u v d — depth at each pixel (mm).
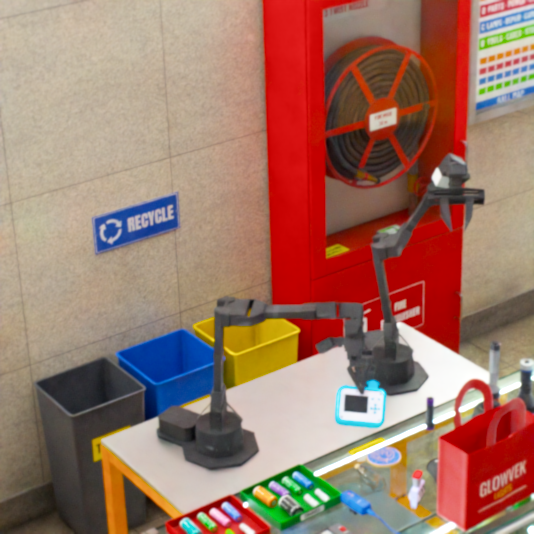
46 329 4914
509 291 6267
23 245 4743
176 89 4881
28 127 4600
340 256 5215
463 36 5189
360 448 3788
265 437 4033
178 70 4858
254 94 5081
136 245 5011
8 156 4595
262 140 5174
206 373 5002
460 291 5661
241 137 5114
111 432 4851
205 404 4197
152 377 5208
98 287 4980
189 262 5175
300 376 4321
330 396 4215
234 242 5265
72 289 4919
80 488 4878
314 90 4873
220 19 4885
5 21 4424
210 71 4936
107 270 4977
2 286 4752
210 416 3894
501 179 5986
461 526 3460
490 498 3469
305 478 3638
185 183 5041
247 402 4200
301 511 3514
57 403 4795
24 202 4688
